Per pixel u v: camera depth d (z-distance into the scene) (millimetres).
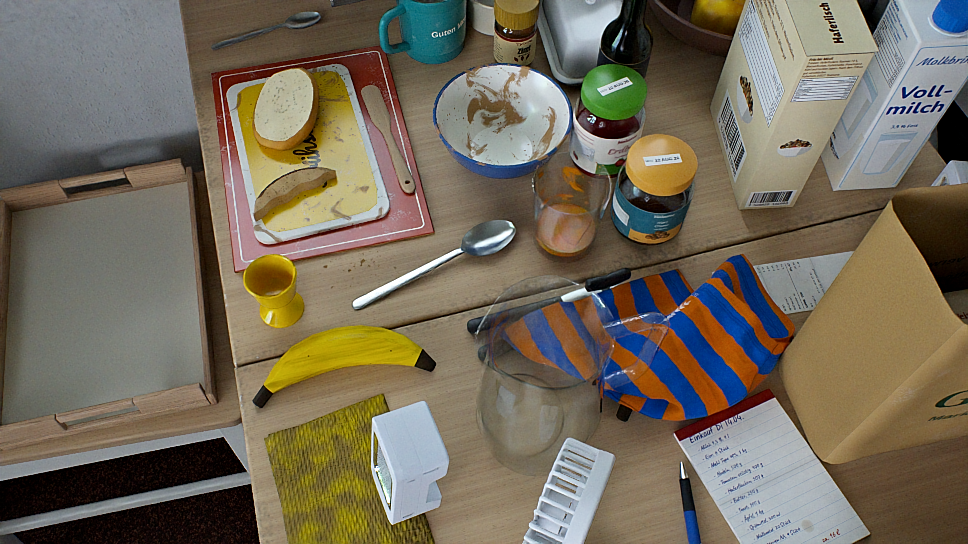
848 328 693
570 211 911
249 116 991
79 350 1153
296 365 803
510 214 932
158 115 1301
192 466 1543
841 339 706
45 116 1245
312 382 825
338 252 901
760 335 805
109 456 1157
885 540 753
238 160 964
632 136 895
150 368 1139
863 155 902
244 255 896
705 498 770
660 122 1004
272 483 773
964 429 774
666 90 1032
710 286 823
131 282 1210
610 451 792
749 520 755
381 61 1049
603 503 766
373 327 828
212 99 1018
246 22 1088
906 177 963
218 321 1189
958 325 563
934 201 635
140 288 1204
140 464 1545
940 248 701
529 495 769
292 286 810
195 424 1109
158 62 1221
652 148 846
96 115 1269
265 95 977
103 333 1166
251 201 926
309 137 975
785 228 926
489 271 893
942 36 774
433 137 990
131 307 1188
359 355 810
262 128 957
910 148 898
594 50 1004
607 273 895
